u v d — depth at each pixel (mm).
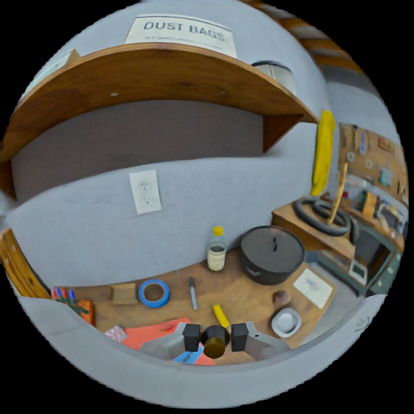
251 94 209
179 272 459
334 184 1181
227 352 167
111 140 233
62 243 231
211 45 100
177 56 87
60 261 233
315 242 406
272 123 357
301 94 437
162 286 371
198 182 377
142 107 234
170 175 333
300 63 336
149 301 310
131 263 374
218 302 335
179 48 73
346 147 829
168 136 292
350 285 553
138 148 271
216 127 334
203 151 347
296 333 159
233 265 482
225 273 448
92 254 297
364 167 620
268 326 221
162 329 229
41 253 175
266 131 394
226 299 343
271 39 204
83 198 243
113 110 204
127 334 190
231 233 529
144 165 294
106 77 87
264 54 259
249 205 515
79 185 227
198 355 161
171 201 362
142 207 325
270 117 354
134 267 384
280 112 290
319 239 366
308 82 432
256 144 418
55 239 213
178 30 66
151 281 387
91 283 319
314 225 424
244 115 354
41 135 106
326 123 540
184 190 367
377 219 390
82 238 268
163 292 369
